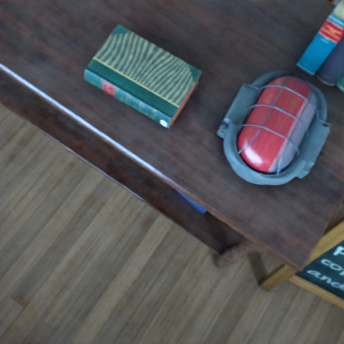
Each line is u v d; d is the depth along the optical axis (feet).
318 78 3.653
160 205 5.214
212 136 3.451
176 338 5.358
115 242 5.625
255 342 5.422
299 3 3.878
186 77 3.386
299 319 5.545
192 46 3.671
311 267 4.748
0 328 5.239
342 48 3.265
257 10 3.824
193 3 3.792
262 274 5.664
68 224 5.643
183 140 3.421
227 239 5.163
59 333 5.270
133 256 5.593
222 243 5.145
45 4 3.664
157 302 5.457
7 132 5.932
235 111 3.309
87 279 5.467
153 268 5.570
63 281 5.439
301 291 5.645
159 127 3.436
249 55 3.691
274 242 3.246
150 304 5.443
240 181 3.362
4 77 5.523
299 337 5.484
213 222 5.208
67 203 5.720
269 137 3.124
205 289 5.550
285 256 3.223
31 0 3.663
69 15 3.655
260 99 3.303
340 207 6.016
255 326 5.475
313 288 5.038
